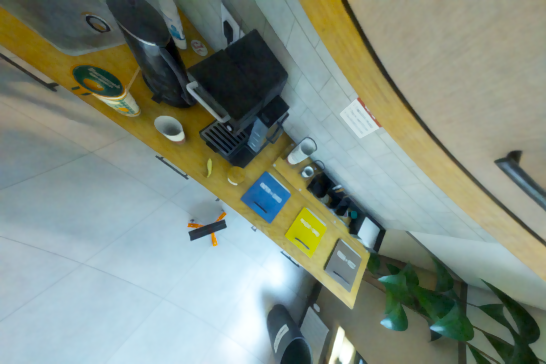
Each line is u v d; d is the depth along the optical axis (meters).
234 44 0.457
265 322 1.506
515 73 0.226
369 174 0.744
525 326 0.788
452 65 0.240
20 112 1.159
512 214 0.360
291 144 0.852
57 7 0.710
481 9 0.208
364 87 0.303
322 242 0.852
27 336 1.053
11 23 0.548
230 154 0.657
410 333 1.061
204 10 0.662
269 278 1.575
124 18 0.450
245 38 0.474
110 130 1.279
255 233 1.582
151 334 1.207
